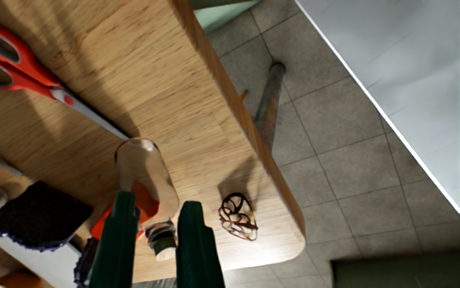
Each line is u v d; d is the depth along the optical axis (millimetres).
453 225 1342
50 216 343
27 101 297
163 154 297
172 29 218
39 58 262
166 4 209
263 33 1039
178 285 141
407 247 1490
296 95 1147
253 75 1140
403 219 1389
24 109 305
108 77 257
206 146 277
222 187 305
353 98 1101
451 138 232
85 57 250
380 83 220
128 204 144
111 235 123
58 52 254
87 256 366
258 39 1055
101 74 257
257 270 1928
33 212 337
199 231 149
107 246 117
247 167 281
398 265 1516
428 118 227
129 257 118
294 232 320
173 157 296
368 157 1235
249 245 353
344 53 213
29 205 342
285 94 1156
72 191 373
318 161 1306
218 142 271
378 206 1377
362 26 200
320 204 1455
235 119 253
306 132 1234
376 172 1270
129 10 218
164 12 212
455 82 208
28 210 336
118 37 232
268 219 317
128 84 257
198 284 121
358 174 1298
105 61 248
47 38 248
